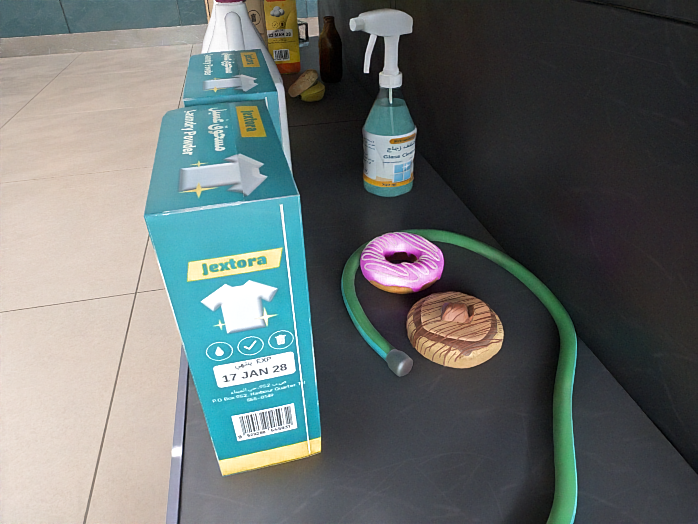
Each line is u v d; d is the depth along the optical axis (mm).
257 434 381
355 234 703
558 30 489
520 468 400
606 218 460
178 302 296
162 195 278
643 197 411
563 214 525
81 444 649
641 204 415
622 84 416
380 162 756
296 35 1390
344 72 1448
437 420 440
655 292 413
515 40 568
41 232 1106
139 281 945
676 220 381
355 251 640
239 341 323
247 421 369
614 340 472
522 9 545
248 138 349
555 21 492
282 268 300
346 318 556
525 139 577
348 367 495
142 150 1494
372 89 1233
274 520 370
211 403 350
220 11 675
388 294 589
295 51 1412
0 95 2042
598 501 375
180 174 301
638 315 436
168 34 2753
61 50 2687
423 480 394
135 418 681
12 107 1897
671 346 404
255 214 276
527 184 587
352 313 543
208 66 526
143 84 2117
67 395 718
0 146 1556
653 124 390
